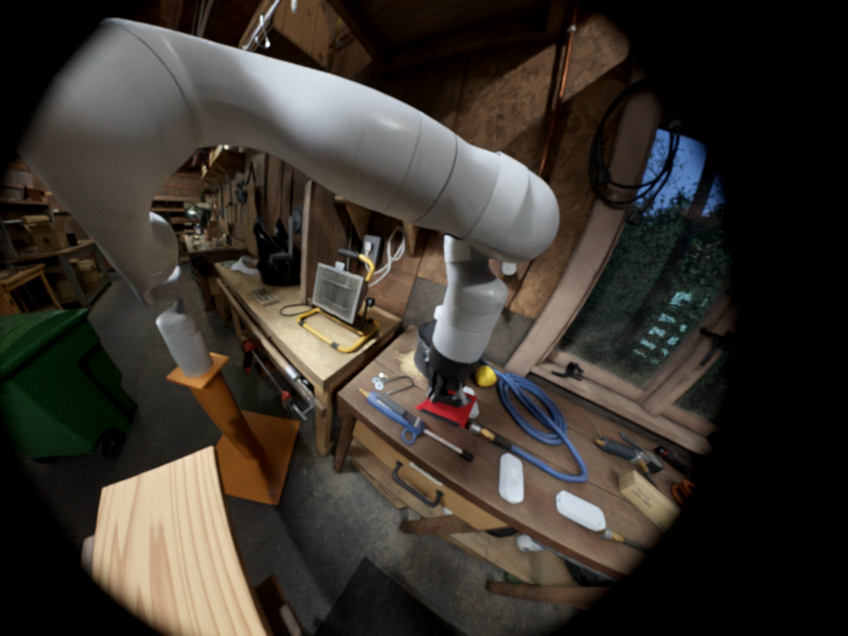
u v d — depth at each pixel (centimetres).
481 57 27.1
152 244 11.5
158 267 15.6
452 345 19.0
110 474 37.4
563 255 34.4
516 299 45.8
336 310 55.1
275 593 7.6
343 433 51.6
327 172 8.5
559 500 16.0
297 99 6.0
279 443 83.3
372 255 72.1
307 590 31.1
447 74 34.6
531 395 41.0
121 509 6.7
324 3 40.8
